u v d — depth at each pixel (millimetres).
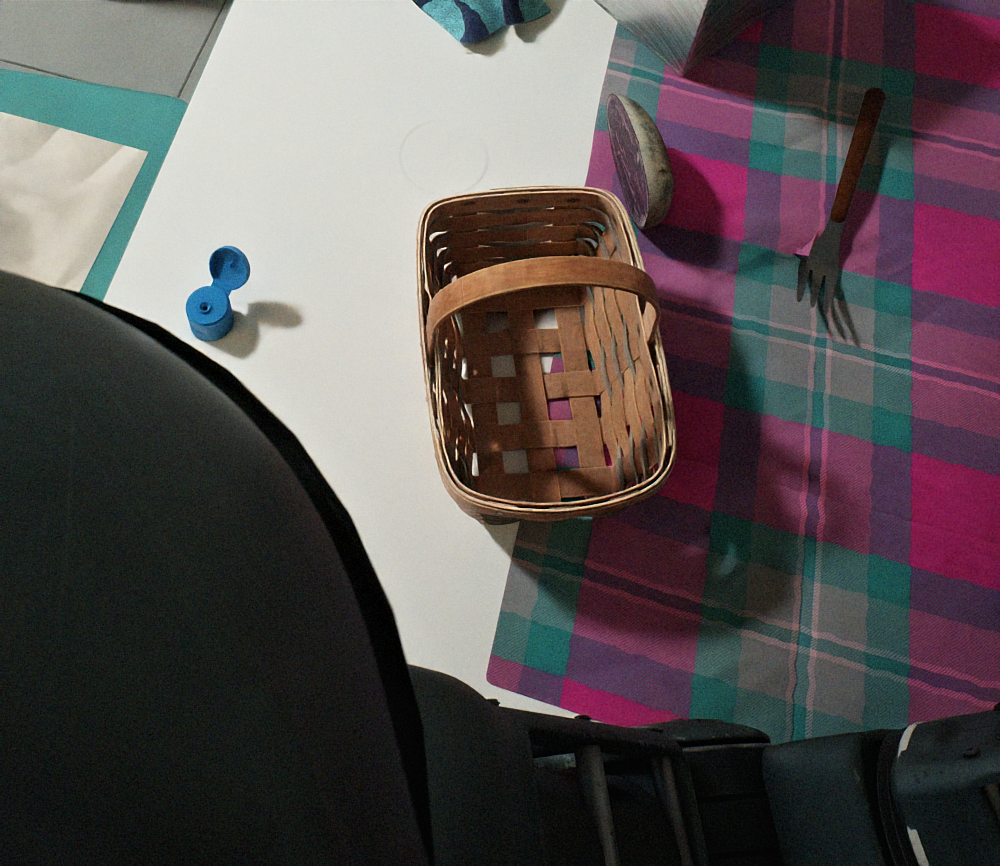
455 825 270
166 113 1230
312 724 104
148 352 129
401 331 760
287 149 839
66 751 81
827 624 660
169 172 827
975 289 779
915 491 703
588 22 907
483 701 305
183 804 86
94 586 95
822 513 695
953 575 676
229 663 99
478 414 726
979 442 720
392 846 107
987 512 696
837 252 786
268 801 92
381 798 110
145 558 100
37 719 82
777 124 853
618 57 881
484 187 822
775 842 423
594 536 687
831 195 819
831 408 732
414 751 134
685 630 658
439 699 285
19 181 1180
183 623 98
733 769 432
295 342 755
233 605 104
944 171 832
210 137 844
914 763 412
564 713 635
